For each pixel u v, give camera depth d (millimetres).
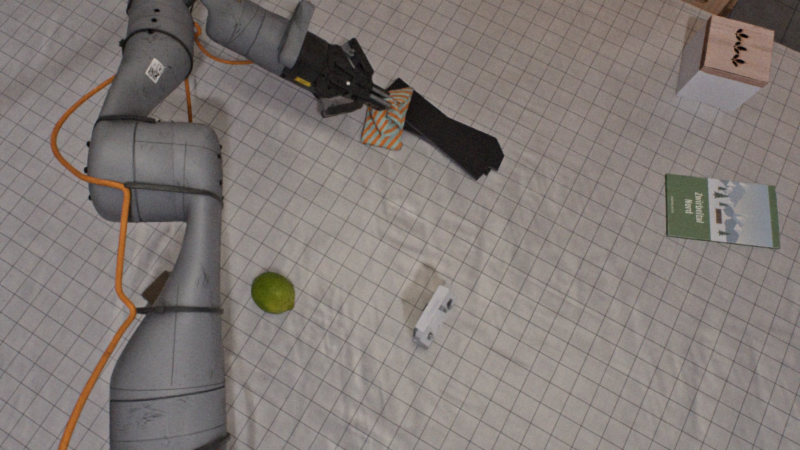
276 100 900
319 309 798
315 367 774
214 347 448
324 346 782
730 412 752
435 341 783
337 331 788
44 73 918
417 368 772
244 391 764
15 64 924
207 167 459
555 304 798
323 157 869
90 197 452
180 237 831
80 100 535
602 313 794
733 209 833
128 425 406
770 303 796
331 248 825
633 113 889
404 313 795
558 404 757
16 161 870
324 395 762
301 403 759
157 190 438
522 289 805
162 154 444
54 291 808
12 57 928
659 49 925
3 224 839
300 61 714
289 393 763
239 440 746
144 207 451
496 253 821
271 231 833
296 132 882
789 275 808
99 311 799
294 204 846
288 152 872
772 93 899
